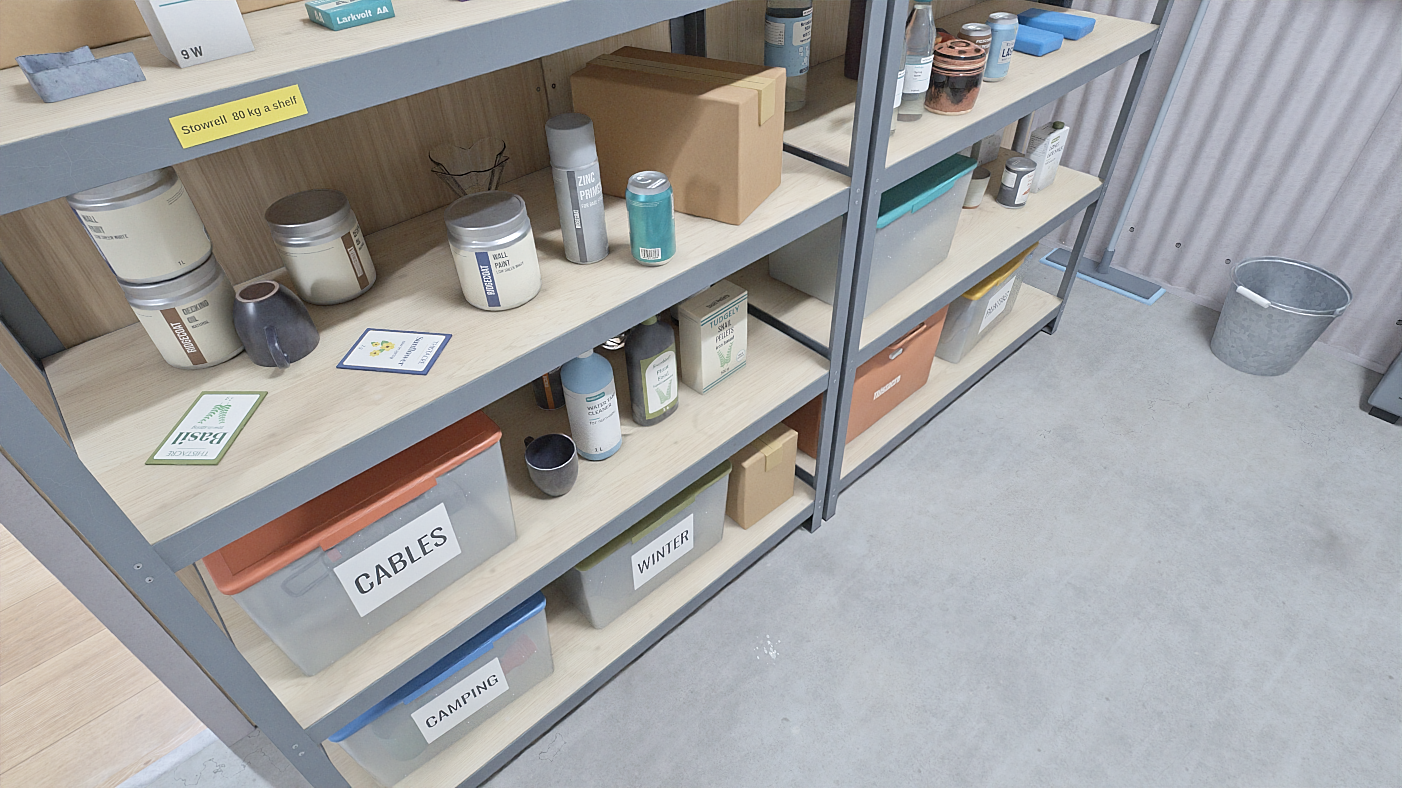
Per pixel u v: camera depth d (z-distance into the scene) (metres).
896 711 1.518
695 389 1.484
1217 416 2.112
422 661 1.095
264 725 0.945
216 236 1.053
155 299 0.876
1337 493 1.891
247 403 0.887
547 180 1.312
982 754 1.448
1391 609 1.645
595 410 1.270
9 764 1.505
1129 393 2.197
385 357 0.944
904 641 1.632
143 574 0.741
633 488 1.301
